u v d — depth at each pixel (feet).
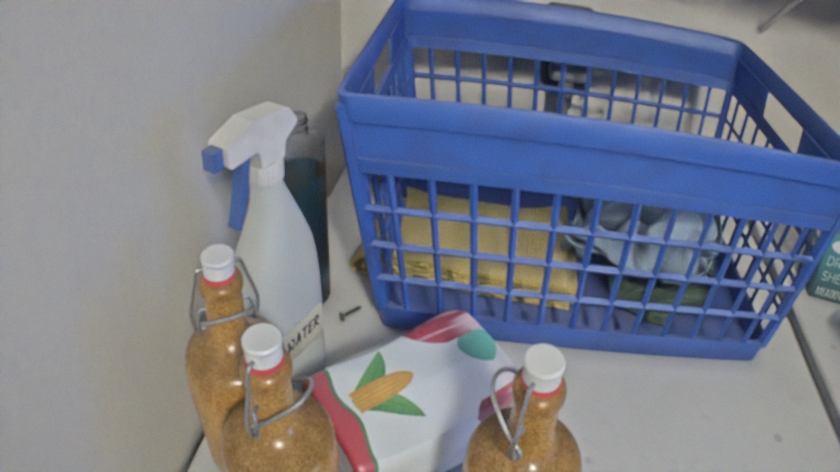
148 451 1.697
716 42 2.564
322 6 2.972
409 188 2.780
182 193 1.825
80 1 1.187
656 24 2.589
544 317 2.231
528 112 1.627
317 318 1.868
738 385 1.953
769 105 2.995
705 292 2.156
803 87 2.892
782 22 2.768
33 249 1.135
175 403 1.873
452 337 1.797
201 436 2.083
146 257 1.642
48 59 1.112
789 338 2.142
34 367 1.153
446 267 2.331
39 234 1.153
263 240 1.631
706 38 2.567
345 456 1.488
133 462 1.605
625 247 1.832
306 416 1.312
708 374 2.006
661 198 1.705
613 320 2.220
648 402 1.913
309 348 1.874
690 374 2.010
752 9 2.784
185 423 1.951
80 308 1.330
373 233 1.969
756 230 2.847
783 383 1.945
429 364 1.703
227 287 1.388
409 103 1.664
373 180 2.130
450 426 1.572
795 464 1.650
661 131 1.585
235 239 2.275
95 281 1.391
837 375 1.960
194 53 1.784
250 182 1.594
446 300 2.298
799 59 2.829
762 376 1.981
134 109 1.495
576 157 1.691
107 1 1.292
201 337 1.495
